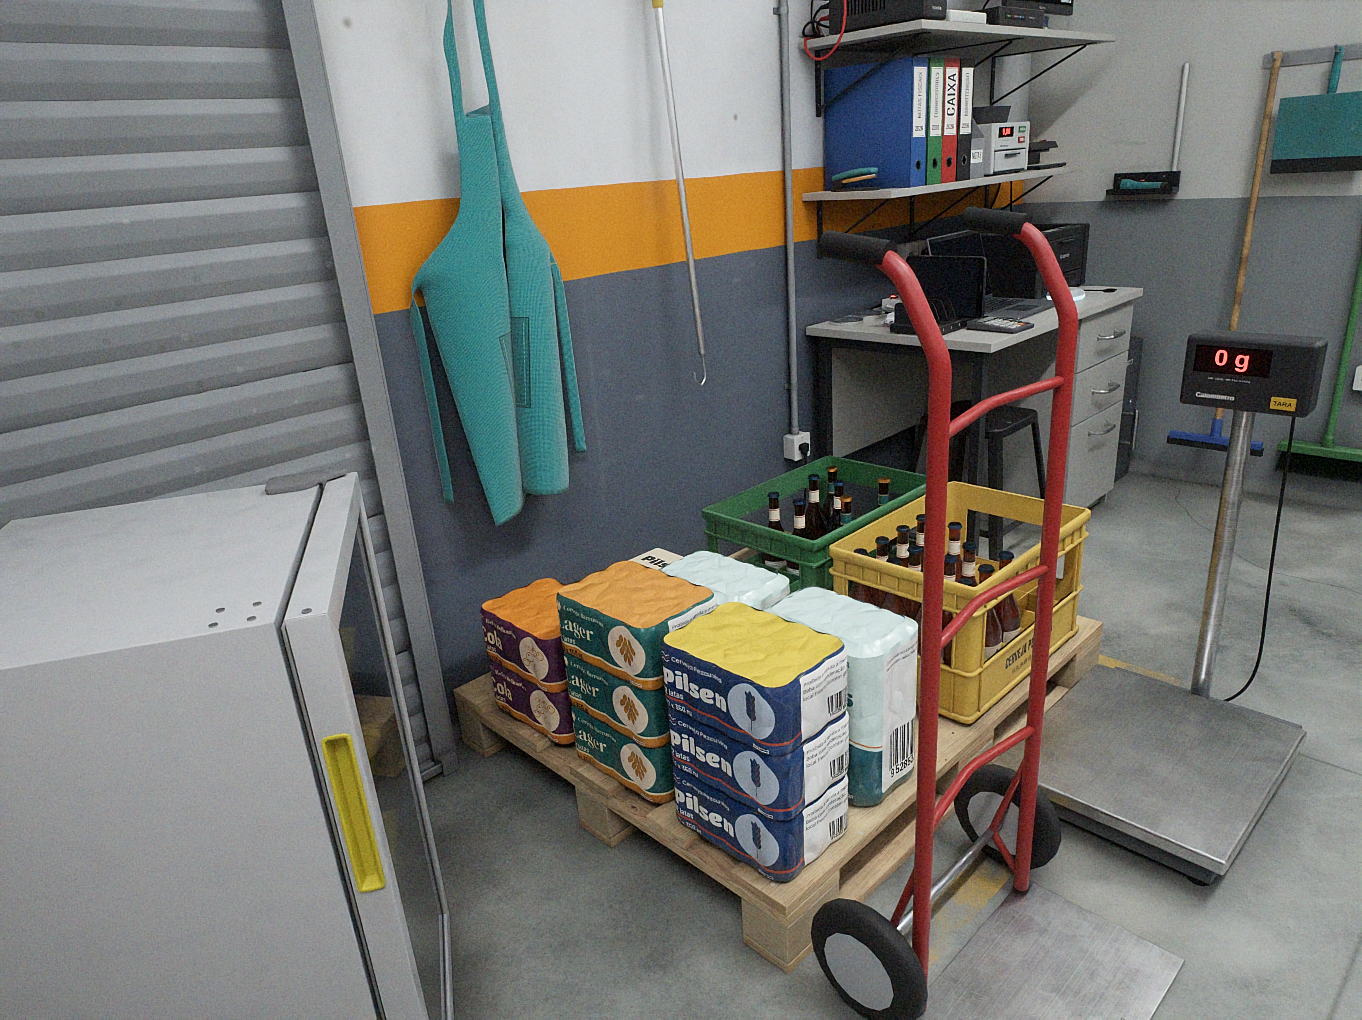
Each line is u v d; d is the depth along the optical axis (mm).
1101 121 3226
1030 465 2996
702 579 1809
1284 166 2814
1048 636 1410
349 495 1228
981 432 2464
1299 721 2002
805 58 2502
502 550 2143
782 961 1480
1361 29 2657
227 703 900
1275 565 2703
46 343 1399
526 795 1954
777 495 2301
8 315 1360
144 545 1105
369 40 1683
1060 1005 1387
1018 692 1930
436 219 1850
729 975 1488
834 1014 1407
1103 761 1781
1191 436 3201
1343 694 2083
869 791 1607
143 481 1526
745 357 2593
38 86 1334
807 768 1432
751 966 1501
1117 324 2934
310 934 1013
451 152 1842
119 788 900
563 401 2174
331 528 1114
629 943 1563
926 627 1147
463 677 2143
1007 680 1914
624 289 2231
